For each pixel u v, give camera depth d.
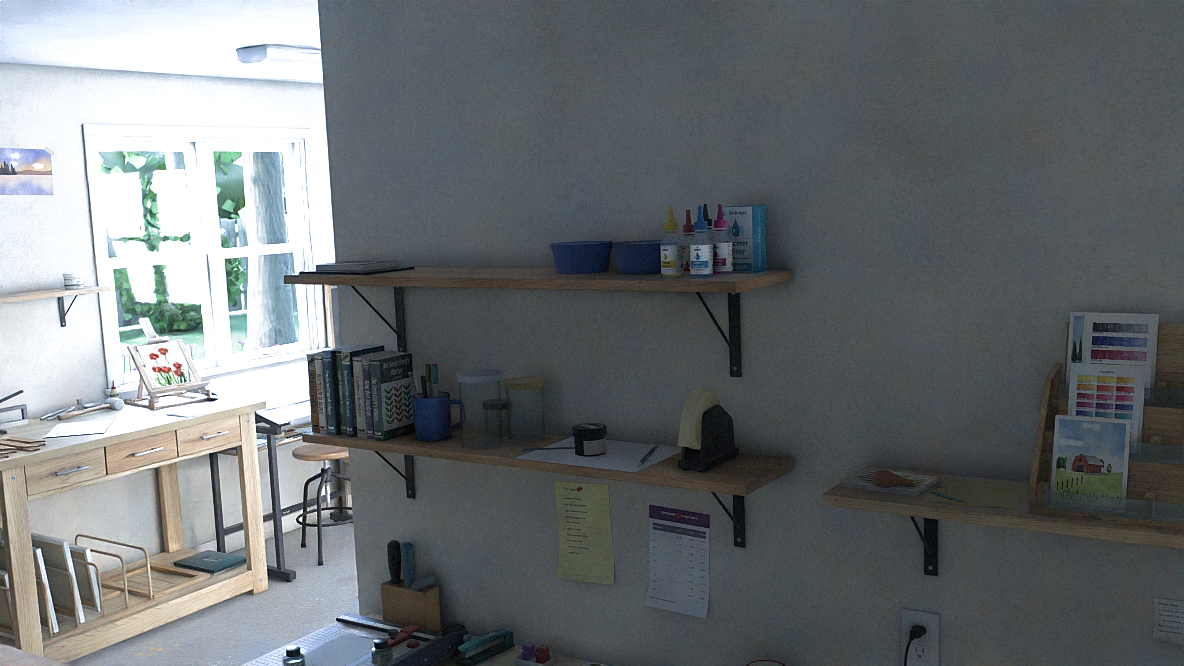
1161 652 1.928
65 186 5.266
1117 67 1.847
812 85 2.121
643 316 2.379
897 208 2.067
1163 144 1.826
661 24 2.269
